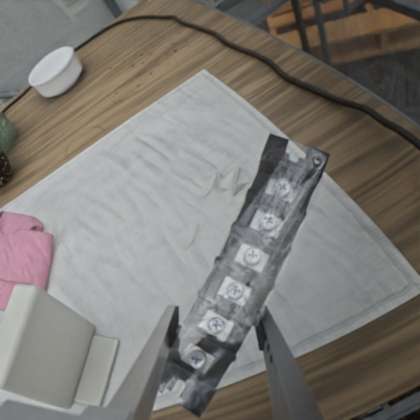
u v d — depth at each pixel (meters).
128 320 0.288
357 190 0.201
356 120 0.222
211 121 0.338
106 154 0.429
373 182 0.193
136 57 0.505
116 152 0.418
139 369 0.115
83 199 0.414
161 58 0.460
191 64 0.408
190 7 0.478
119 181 0.388
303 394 0.077
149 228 0.325
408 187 0.172
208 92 0.361
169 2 0.530
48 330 0.258
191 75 0.398
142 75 0.469
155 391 0.120
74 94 0.571
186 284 0.269
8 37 4.027
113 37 0.593
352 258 0.184
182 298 0.265
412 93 0.708
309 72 0.276
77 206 0.414
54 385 0.259
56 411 0.079
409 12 0.357
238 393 0.198
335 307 0.179
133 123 0.425
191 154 0.335
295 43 1.009
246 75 0.334
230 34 0.384
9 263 0.422
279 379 0.090
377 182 0.191
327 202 0.214
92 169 0.432
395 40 0.789
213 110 0.343
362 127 0.216
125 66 0.512
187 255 0.282
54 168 0.492
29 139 0.589
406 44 0.753
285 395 0.080
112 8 0.714
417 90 0.698
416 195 0.166
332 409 0.152
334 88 0.249
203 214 0.291
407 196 0.170
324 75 0.262
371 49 0.851
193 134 0.347
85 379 0.277
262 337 0.127
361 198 0.196
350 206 0.199
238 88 0.334
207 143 0.327
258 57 0.328
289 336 0.192
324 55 0.842
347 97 0.236
